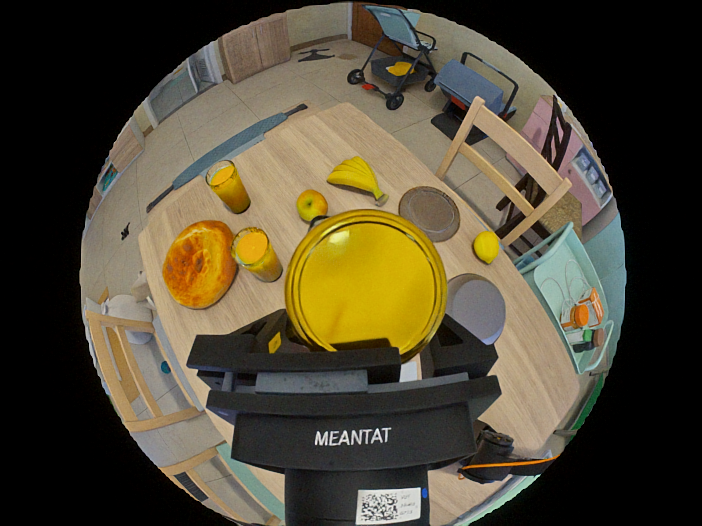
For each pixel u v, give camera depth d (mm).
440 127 1618
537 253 1089
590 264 605
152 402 533
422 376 135
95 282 1277
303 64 1966
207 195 614
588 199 1046
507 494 361
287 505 60
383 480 61
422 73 1562
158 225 590
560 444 968
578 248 641
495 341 511
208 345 95
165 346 762
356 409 73
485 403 75
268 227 585
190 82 2070
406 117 1688
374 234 100
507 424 455
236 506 894
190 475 447
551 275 656
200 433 1054
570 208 934
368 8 881
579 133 797
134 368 552
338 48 2109
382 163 643
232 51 1419
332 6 1436
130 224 1422
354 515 50
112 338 1161
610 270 950
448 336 124
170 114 1823
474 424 439
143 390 529
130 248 1363
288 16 1411
